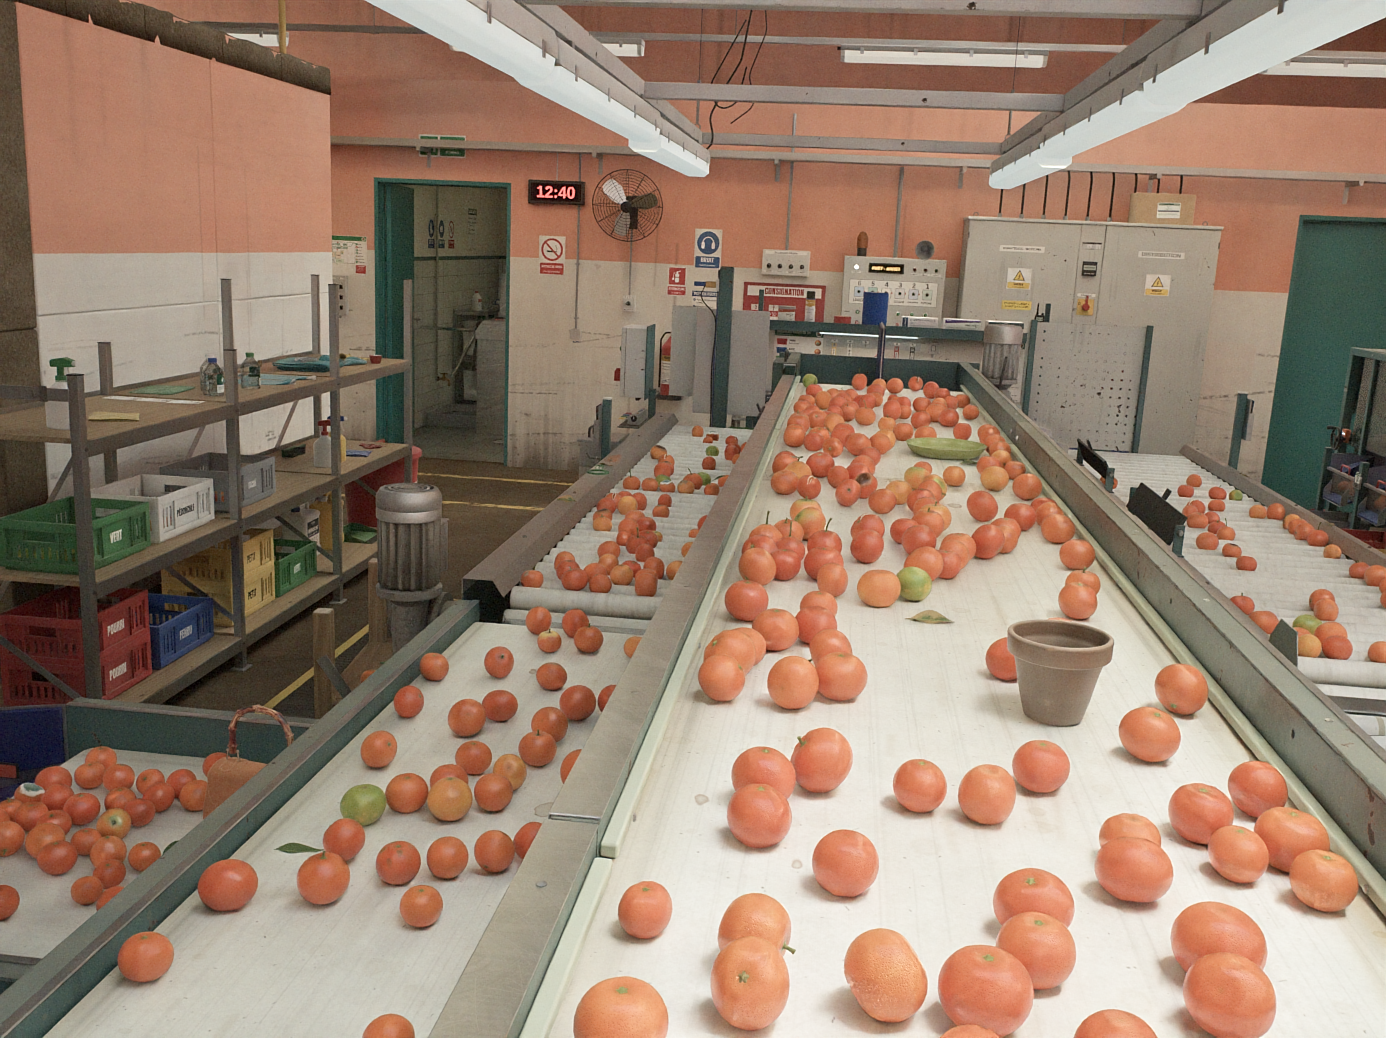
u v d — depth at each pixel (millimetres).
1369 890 1043
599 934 944
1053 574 2085
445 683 2361
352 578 6491
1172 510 3342
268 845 1701
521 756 1991
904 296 8991
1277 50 1648
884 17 12817
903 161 8773
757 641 1544
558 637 2560
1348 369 7305
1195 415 8716
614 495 3815
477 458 10118
